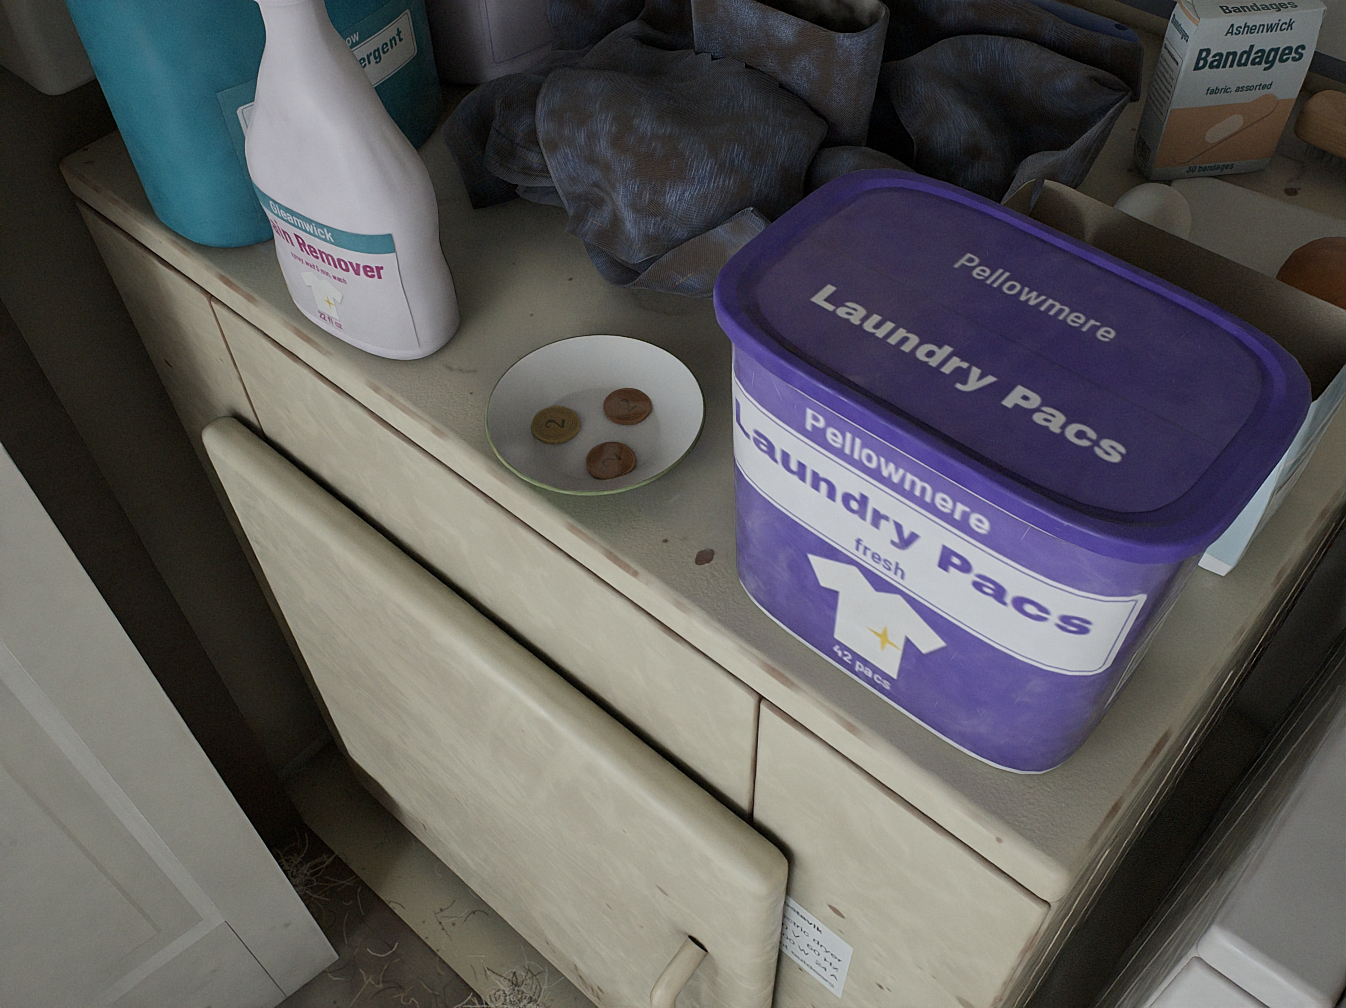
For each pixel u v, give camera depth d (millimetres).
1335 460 615
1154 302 443
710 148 659
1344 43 790
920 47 775
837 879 637
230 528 1227
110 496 1013
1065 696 458
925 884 569
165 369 924
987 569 426
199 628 1267
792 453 464
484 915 1413
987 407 412
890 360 427
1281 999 466
